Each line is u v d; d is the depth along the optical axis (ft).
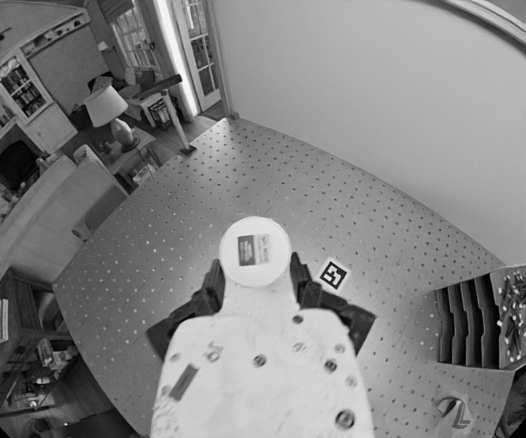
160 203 2.343
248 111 2.999
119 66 8.681
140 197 2.425
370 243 1.889
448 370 1.008
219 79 2.614
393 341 1.326
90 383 2.713
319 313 0.317
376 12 0.954
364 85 1.592
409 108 1.441
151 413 1.050
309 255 1.881
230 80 2.658
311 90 2.042
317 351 0.238
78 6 4.942
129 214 2.284
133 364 1.320
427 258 1.710
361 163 2.384
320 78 1.845
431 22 0.732
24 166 7.878
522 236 1.060
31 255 2.461
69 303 1.612
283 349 0.248
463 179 1.445
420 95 1.269
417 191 2.031
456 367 0.994
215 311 0.439
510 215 1.125
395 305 1.510
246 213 2.187
